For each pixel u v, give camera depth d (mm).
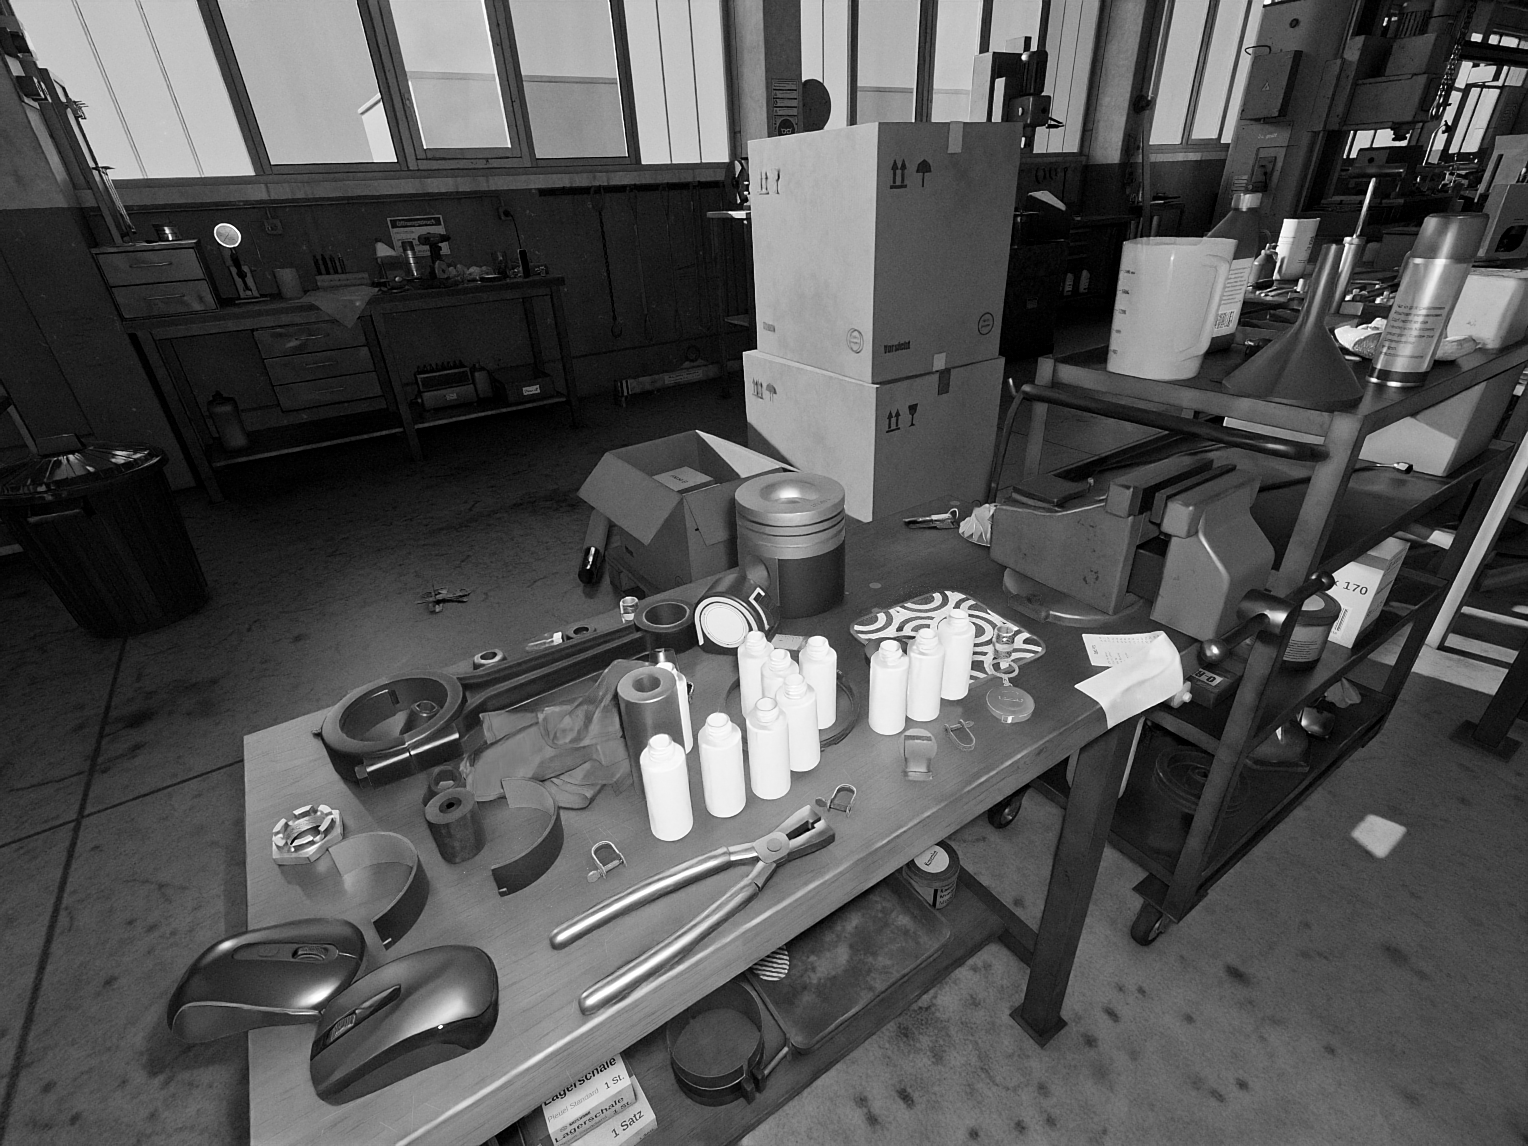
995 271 2133
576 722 635
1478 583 1983
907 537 992
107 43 3328
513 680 688
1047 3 6163
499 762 615
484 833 546
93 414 3457
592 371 5099
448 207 4238
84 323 3320
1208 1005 1234
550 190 4501
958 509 1068
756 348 4495
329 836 553
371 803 594
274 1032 432
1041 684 695
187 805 1755
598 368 5115
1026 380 5010
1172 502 645
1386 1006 1220
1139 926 1298
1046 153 6830
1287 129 6667
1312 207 6994
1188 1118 1089
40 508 2194
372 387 3748
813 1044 979
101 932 1453
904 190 1857
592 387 5144
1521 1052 1149
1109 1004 1242
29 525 2222
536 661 727
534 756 623
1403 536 2294
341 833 560
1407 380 965
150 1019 1292
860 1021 1052
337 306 3495
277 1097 401
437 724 624
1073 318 7039
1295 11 6373
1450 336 1172
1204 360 1153
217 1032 424
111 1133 1133
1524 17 11249
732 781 548
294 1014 427
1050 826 1586
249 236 3790
